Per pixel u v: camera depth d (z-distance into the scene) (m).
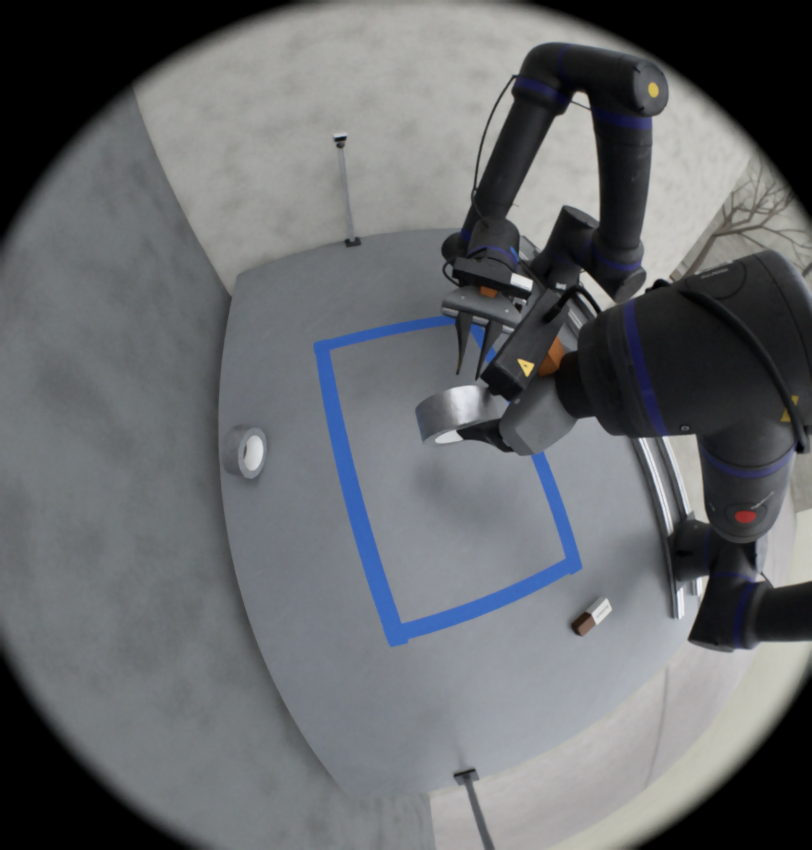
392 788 0.279
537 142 0.220
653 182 0.508
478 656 0.436
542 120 0.168
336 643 0.438
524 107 0.153
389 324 0.682
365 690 0.403
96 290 0.189
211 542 0.520
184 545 0.416
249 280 0.763
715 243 2.035
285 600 0.461
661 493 0.525
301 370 0.630
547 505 0.542
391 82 0.246
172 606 0.305
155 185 0.235
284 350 0.650
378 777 0.297
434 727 0.370
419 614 0.467
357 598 0.473
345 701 0.389
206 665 0.301
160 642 0.228
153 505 0.357
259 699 0.375
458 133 0.482
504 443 0.234
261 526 0.508
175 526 0.408
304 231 0.776
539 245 1.112
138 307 0.338
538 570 0.497
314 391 0.611
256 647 0.495
